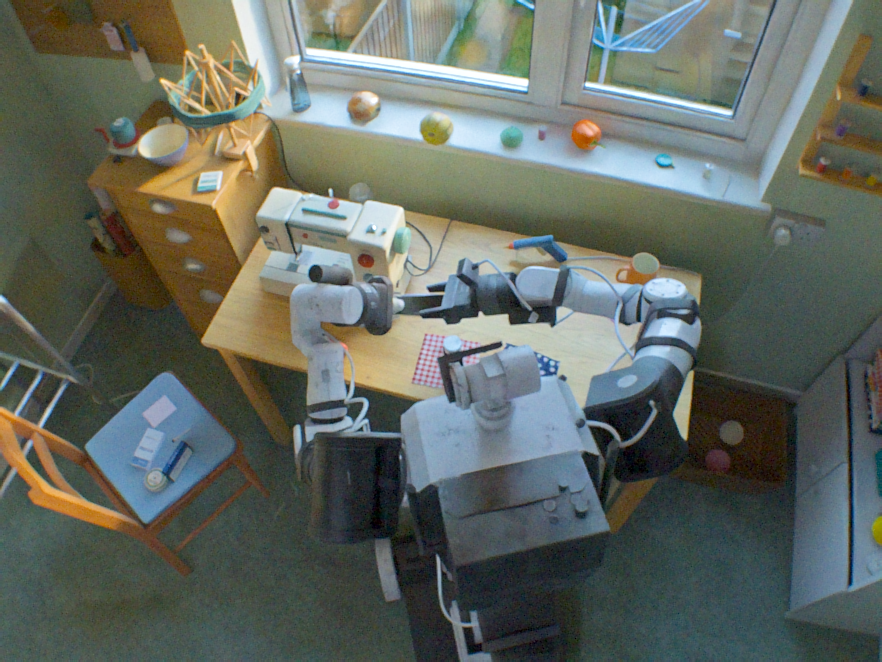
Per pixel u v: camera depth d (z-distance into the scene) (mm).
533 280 1235
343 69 1910
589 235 1989
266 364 2525
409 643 1956
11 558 2092
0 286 2114
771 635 1922
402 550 1914
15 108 1985
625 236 1946
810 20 1360
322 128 1886
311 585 2059
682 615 1975
